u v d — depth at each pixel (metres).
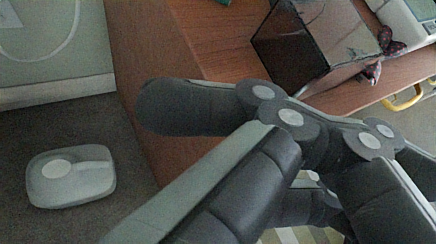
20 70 0.635
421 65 0.428
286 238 1.005
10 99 0.702
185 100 0.059
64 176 0.574
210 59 0.220
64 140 0.778
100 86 0.833
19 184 0.695
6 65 0.602
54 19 0.541
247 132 0.056
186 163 0.423
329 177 0.073
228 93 0.067
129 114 0.831
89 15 0.568
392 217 0.055
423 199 0.062
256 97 0.070
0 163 0.692
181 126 0.060
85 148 0.664
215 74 0.217
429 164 0.080
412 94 1.966
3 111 0.736
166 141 0.495
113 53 0.659
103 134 0.834
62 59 0.661
